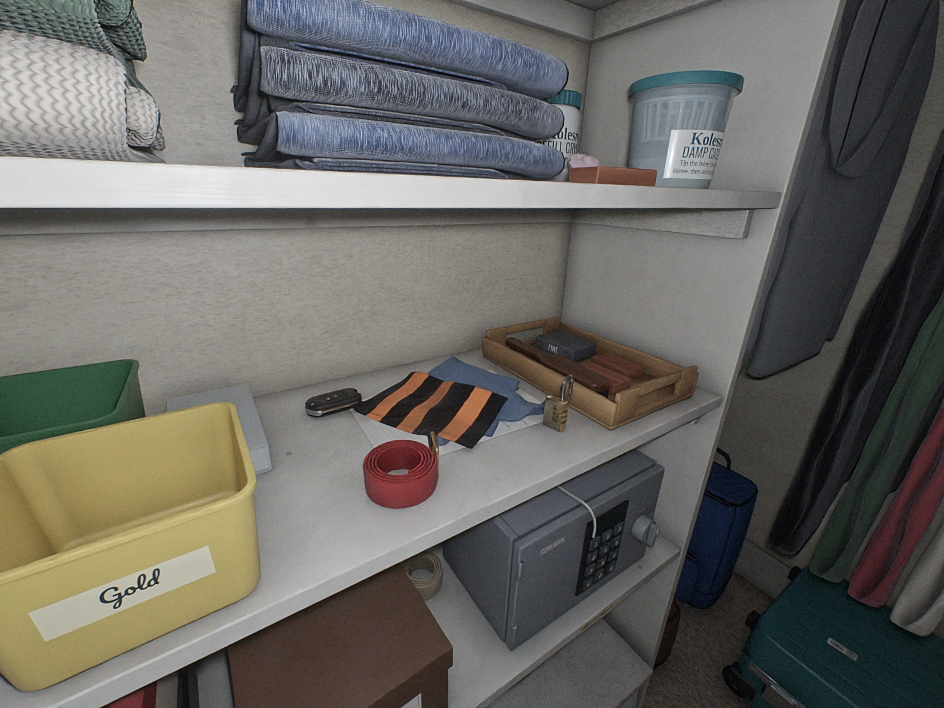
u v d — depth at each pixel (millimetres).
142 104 211
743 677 984
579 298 858
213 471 395
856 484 642
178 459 376
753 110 544
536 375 646
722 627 1176
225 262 530
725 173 586
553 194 325
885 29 638
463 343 787
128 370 471
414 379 631
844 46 587
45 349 461
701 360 665
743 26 537
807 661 877
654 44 636
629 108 689
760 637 940
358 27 237
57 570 226
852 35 559
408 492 392
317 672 444
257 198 216
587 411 568
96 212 435
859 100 658
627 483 629
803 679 872
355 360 674
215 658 565
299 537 364
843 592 1031
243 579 298
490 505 410
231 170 206
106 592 246
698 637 1147
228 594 295
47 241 435
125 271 478
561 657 871
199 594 282
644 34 646
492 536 560
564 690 814
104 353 491
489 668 563
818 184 659
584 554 600
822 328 885
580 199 343
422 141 274
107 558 239
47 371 437
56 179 174
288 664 450
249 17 218
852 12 600
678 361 698
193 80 458
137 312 496
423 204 268
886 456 604
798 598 1015
